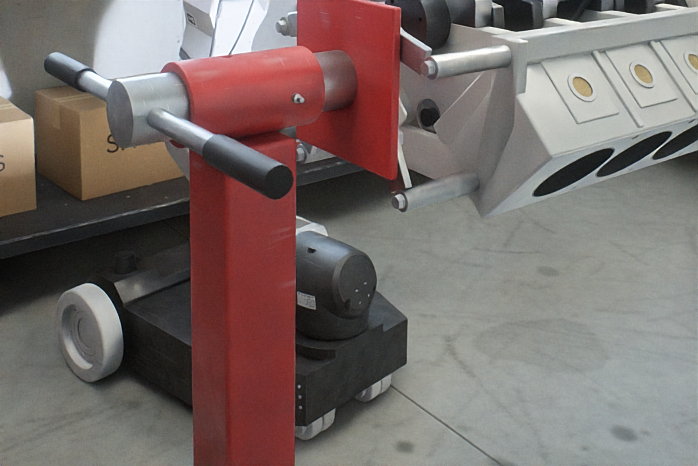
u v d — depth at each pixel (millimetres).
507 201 1085
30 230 2179
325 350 1740
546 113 1047
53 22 2778
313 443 1754
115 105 918
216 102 931
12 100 2728
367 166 1059
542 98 1060
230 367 985
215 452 1021
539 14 1181
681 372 2041
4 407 1840
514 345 2136
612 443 1780
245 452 1012
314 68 1017
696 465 1721
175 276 2032
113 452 1711
